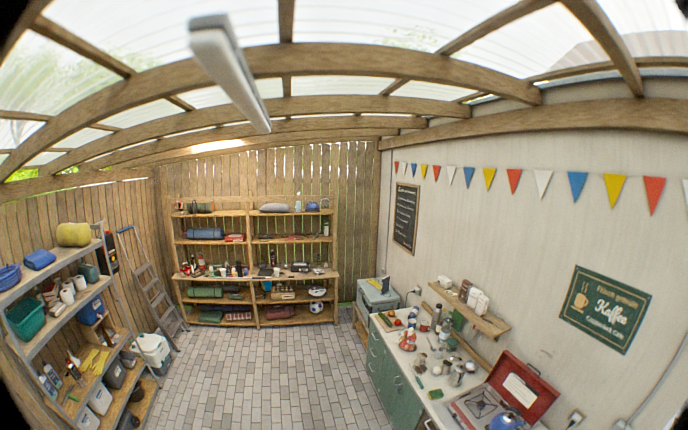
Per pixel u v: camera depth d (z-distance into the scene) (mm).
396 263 3063
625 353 411
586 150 752
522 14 386
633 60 269
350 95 1355
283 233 3363
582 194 804
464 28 590
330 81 1195
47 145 390
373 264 3819
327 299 3165
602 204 688
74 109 422
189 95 957
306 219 3411
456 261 1872
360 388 2105
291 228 3380
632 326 425
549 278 995
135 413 992
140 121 1070
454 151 1863
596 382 510
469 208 1717
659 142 327
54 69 190
